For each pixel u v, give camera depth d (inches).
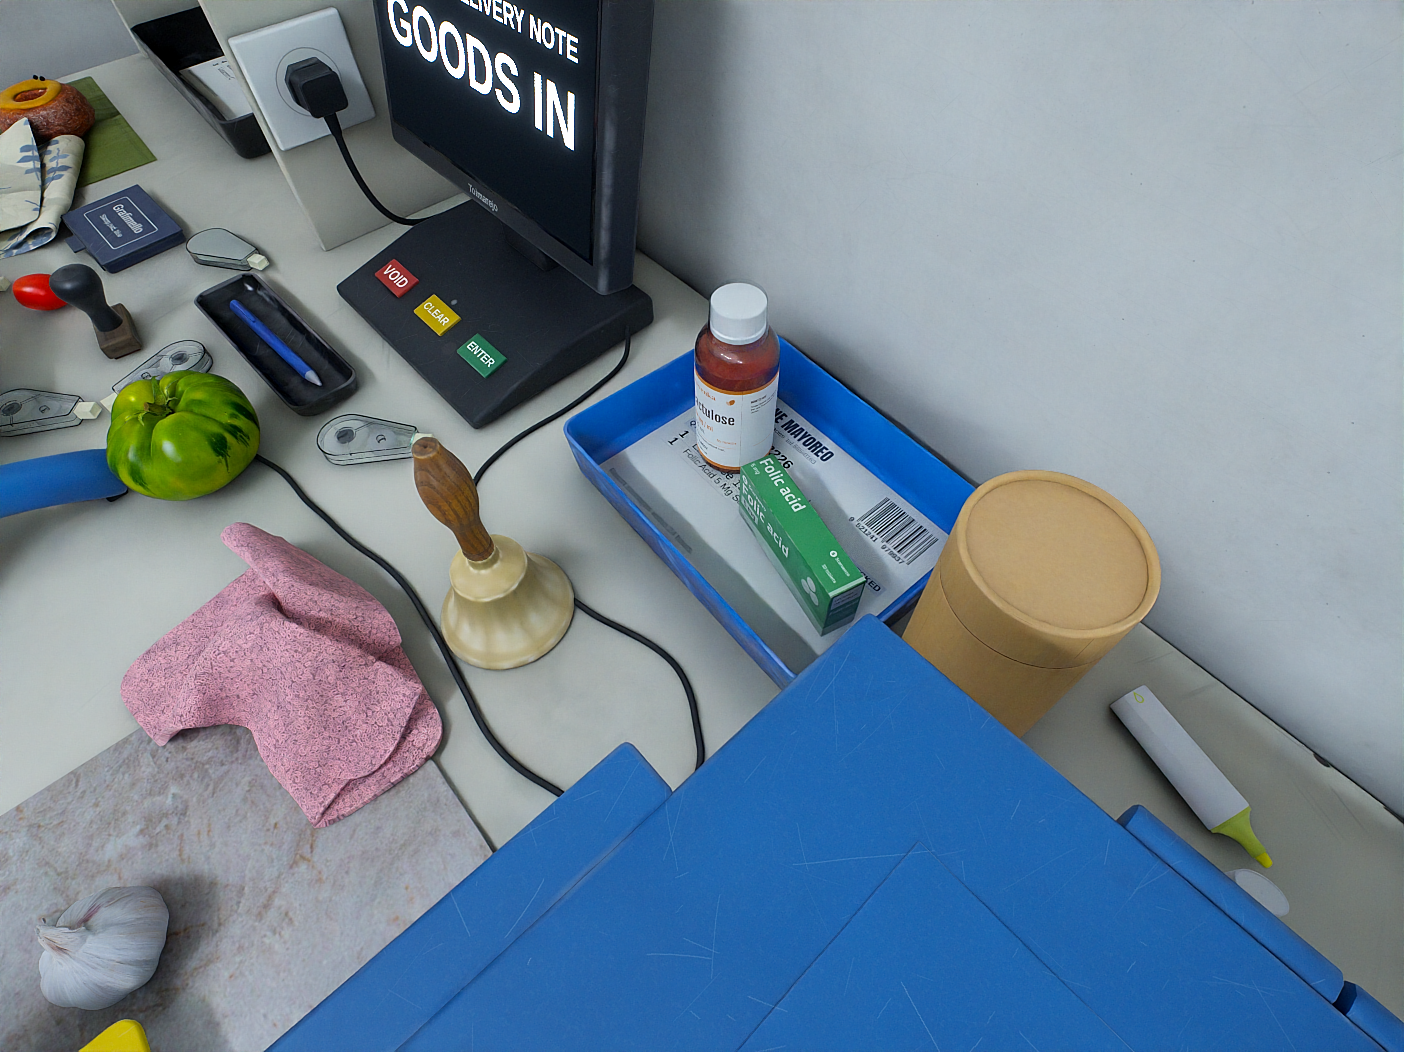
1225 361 13.51
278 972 13.76
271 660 15.34
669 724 16.65
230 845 15.05
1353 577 13.86
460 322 23.01
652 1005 5.31
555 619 17.67
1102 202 13.63
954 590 12.48
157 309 25.00
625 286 20.15
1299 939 5.60
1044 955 5.48
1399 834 15.18
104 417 22.13
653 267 26.14
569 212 19.07
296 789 15.17
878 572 18.73
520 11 17.03
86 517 20.00
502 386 21.58
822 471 20.61
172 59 35.63
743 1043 5.17
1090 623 11.47
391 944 5.55
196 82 34.02
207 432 18.70
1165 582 17.38
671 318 24.57
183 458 18.39
